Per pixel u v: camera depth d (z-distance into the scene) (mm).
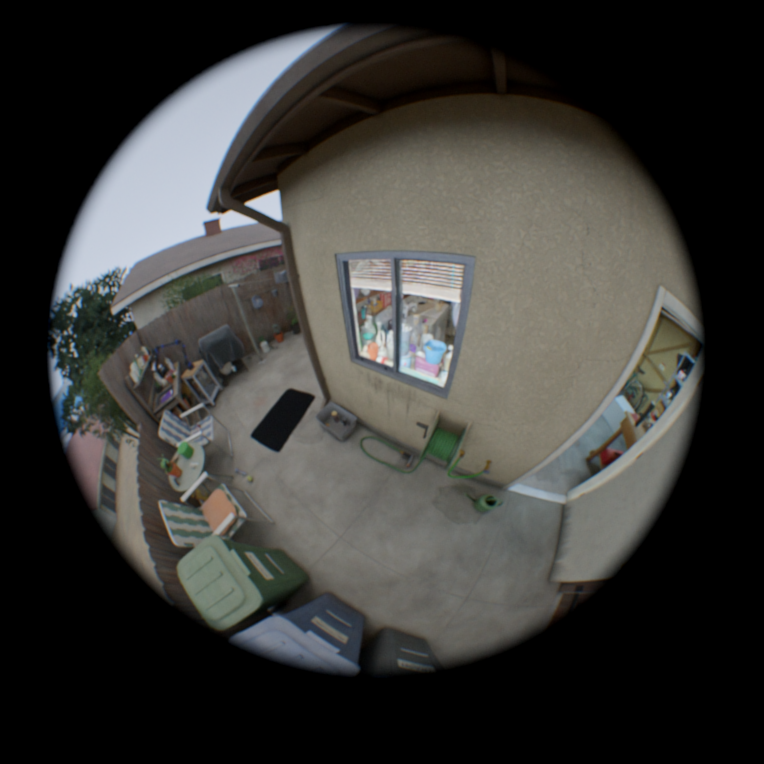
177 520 367
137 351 1187
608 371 381
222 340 2472
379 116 392
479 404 975
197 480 791
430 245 712
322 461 1698
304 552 842
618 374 337
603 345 379
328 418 2206
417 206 637
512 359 731
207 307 2504
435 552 836
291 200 989
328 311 1383
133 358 1022
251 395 2558
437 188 541
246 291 3152
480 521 989
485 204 478
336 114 382
